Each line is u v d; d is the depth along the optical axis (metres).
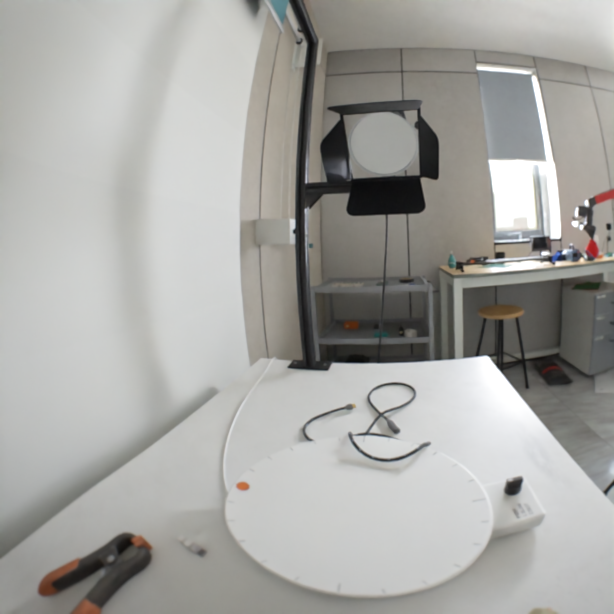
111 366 0.269
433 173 0.618
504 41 2.233
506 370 2.013
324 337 1.653
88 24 0.149
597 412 1.178
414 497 0.215
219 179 0.746
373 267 2.192
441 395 0.547
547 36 2.079
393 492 0.224
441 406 0.501
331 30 2.057
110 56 0.264
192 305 0.582
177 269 0.542
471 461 0.323
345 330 1.813
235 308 0.791
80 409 0.117
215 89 0.685
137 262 0.410
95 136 0.282
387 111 0.596
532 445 0.335
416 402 0.523
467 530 0.153
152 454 0.198
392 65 2.356
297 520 0.159
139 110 0.398
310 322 0.710
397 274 2.192
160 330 0.447
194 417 0.364
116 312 0.327
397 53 2.370
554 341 2.165
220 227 0.748
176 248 0.545
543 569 0.067
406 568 0.100
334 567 0.093
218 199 0.742
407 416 0.470
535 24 1.944
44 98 0.102
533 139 2.403
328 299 2.160
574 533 0.116
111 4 0.189
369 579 0.080
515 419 0.421
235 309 0.790
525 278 1.613
